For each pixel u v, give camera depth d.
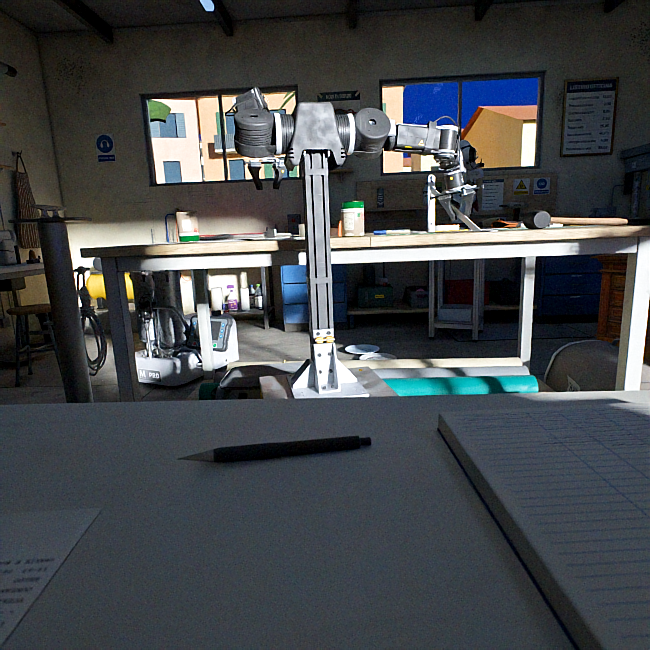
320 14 4.336
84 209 4.804
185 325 2.684
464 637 0.182
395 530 0.248
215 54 4.441
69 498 0.291
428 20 4.302
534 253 1.395
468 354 3.312
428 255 1.410
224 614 0.197
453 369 2.090
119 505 0.281
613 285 2.861
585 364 2.085
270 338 4.073
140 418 0.416
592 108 4.390
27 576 0.224
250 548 0.238
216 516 0.266
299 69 4.437
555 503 0.241
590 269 4.047
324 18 4.346
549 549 0.207
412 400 0.433
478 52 4.340
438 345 3.598
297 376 1.350
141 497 0.289
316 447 0.334
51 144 4.646
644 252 1.377
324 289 1.259
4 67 3.656
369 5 4.201
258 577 0.218
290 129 1.145
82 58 4.499
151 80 4.514
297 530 0.251
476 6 4.217
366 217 4.676
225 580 0.217
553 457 0.288
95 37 4.455
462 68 4.374
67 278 1.794
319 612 0.196
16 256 3.649
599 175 4.521
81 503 0.285
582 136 4.445
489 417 0.351
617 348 2.081
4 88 4.021
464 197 1.479
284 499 0.281
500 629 0.184
